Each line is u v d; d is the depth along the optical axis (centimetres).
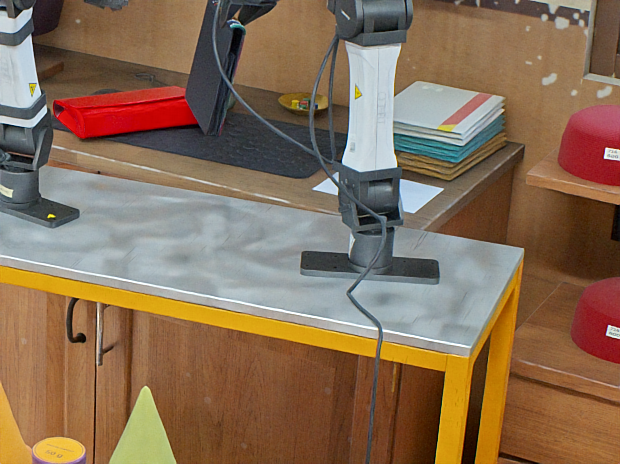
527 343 284.7
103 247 260.3
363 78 241.0
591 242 301.7
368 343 236.0
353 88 244.2
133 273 251.7
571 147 277.7
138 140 303.8
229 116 315.1
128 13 342.9
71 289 254.6
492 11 298.3
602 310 278.5
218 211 272.8
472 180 286.9
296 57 324.3
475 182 286.1
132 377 313.1
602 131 273.6
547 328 289.7
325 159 249.8
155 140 303.8
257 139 304.0
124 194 279.5
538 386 280.6
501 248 258.9
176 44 338.9
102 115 302.3
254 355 295.0
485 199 296.1
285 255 257.1
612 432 275.3
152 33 341.3
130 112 303.9
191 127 309.8
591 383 273.0
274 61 327.4
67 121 310.4
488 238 302.4
